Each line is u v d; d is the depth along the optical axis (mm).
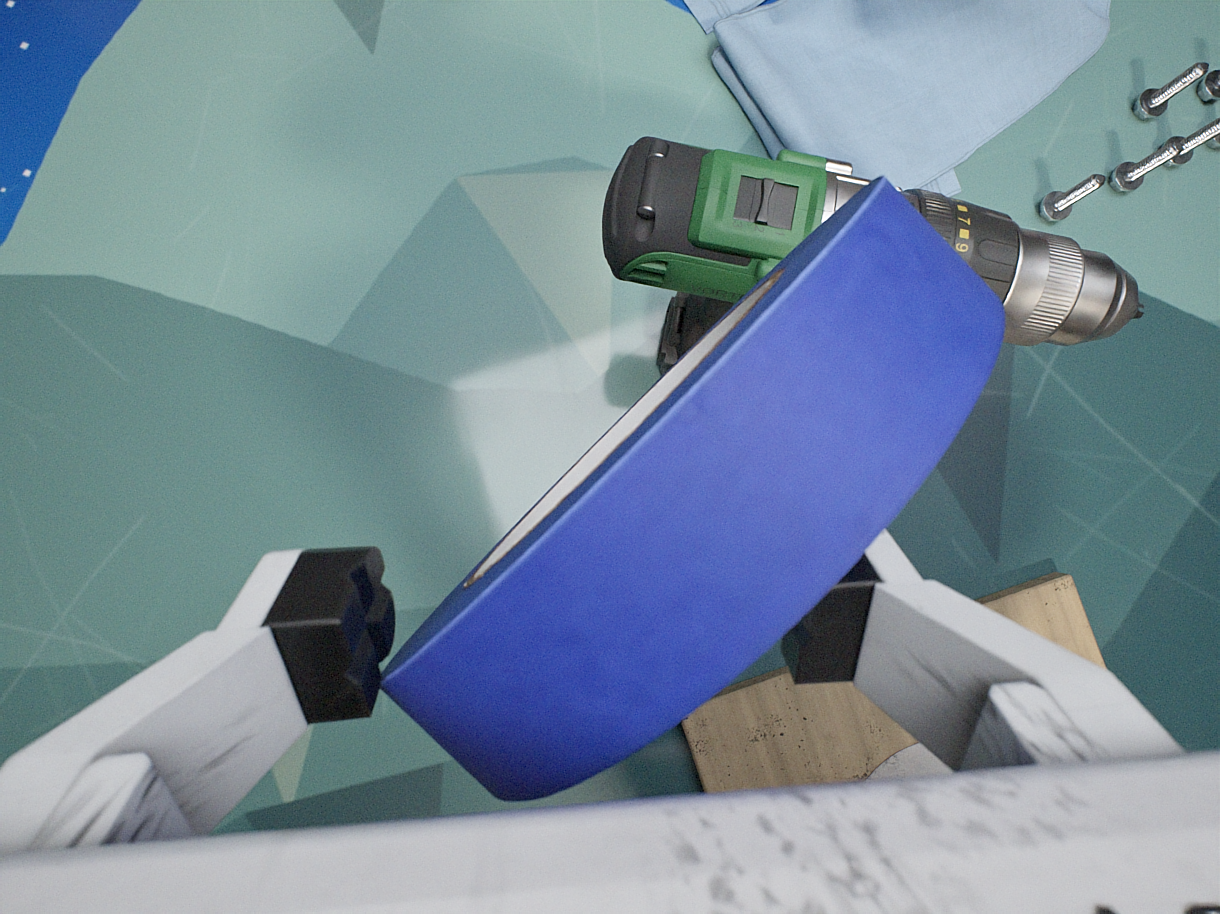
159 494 449
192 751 71
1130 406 466
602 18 479
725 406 66
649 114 475
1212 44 486
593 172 471
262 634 76
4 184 462
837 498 67
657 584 67
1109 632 454
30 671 439
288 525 449
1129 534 459
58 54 470
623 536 66
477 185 468
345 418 455
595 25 479
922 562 455
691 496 66
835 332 70
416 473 453
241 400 455
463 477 454
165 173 465
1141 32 486
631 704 70
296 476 452
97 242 461
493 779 88
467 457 455
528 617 70
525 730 77
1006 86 474
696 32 480
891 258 77
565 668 71
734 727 428
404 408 456
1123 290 252
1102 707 63
